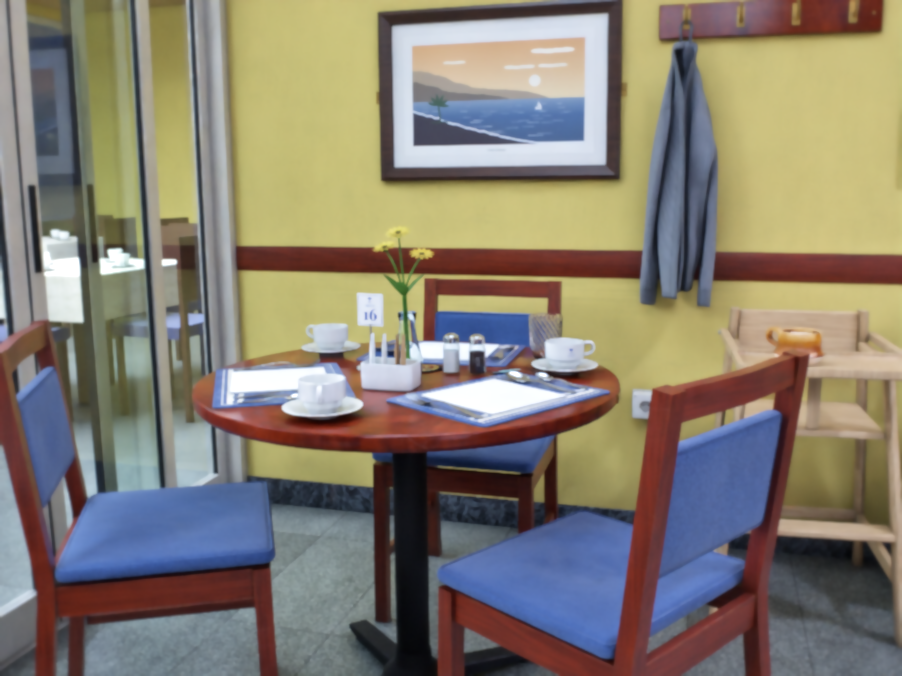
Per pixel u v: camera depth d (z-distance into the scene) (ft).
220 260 10.259
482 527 9.943
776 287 8.760
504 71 9.122
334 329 7.015
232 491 6.528
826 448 8.876
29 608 7.336
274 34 9.777
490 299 9.591
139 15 8.454
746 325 8.392
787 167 8.551
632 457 9.443
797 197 8.570
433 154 9.473
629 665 4.279
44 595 5.251
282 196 10.067
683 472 4.205
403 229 5.979
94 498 6.425
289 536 9.727
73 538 5.717
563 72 8.960
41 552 5.207
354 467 10.376
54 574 5.291
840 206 8.476
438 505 9.069
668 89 8.381
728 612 4.914
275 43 9.791
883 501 8.805
